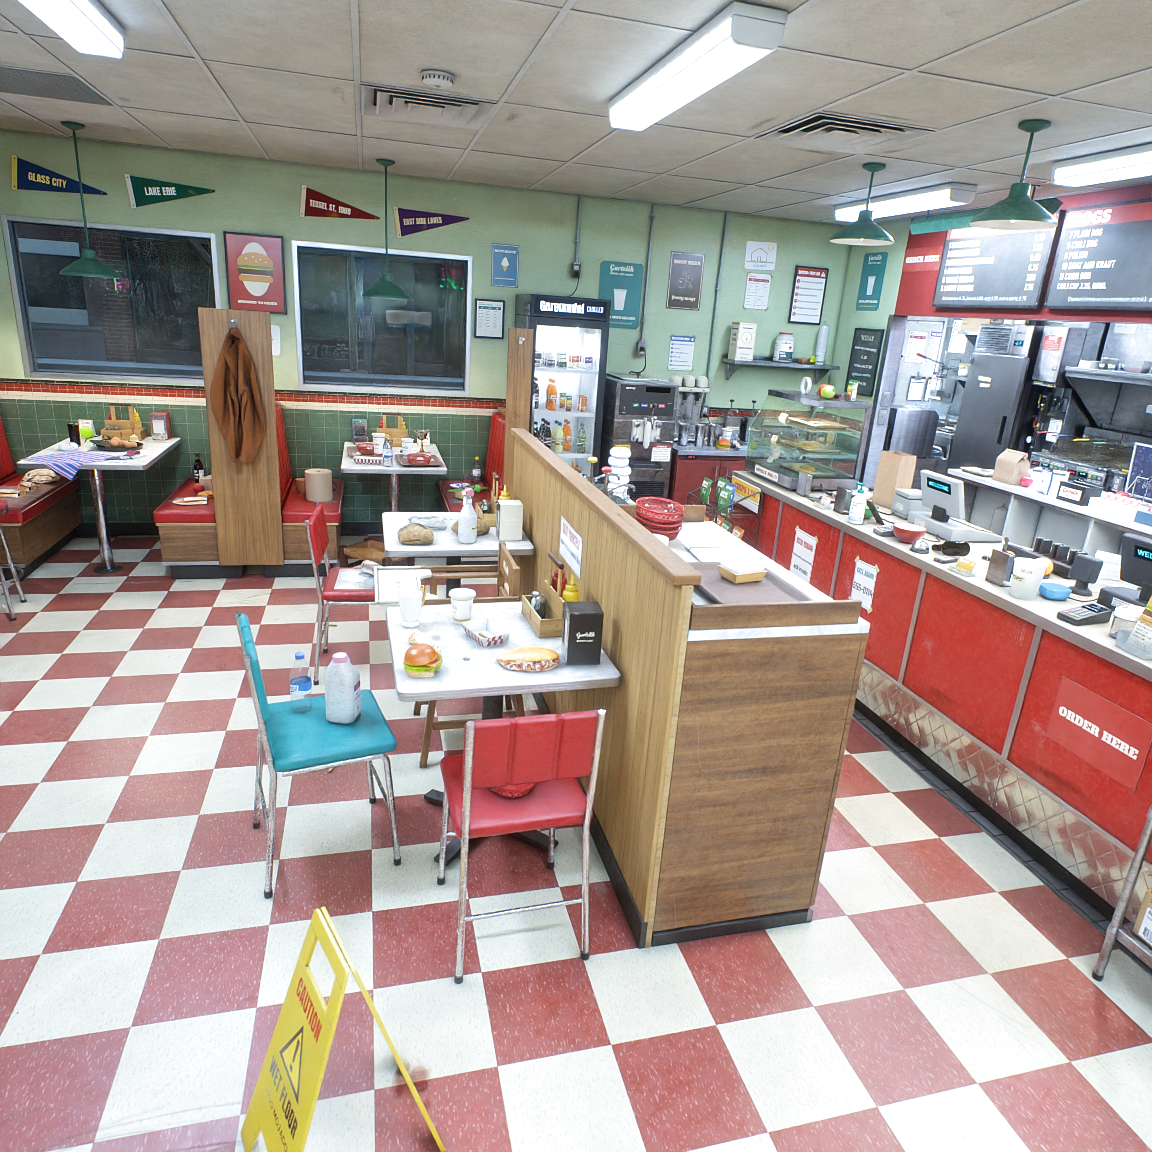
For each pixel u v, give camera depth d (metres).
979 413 7.792
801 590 2.463
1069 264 4.560
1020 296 4.905
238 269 5.554
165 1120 1.810
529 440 3.909
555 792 2.308
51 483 5.432
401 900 2.524
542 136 4.073
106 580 5.024
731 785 2.284
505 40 2.649
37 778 3.003
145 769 3.106
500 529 3.800
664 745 2.176
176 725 3.432
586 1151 1.808
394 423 6.183
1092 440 6.616
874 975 2.363
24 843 2.656
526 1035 2.086
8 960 2.200
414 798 3.047
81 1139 1.757
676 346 6.571
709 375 6.735
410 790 3.095
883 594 3.728
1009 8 2.108
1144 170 3.412
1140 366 6.358
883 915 2.610
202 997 2.129
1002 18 2.176
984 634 3.118
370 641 4.411
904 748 3.665
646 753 2.316
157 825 2.791
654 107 2.965
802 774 2.341
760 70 2.771
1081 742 2.696
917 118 3.231
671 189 5.439
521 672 2.460
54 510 5.332
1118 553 4.646
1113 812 2.587
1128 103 2.836
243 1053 1.981
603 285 6.253
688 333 6.567
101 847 2.663
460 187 5.764
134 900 2.446
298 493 5.640
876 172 4.373
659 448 6.082
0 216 5.122
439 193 5.741
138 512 5.909
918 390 10.600
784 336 6.616
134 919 2.373
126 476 5.808
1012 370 7.384
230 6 2.514
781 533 4.641
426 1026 2.091
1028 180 4.290
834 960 2.409
